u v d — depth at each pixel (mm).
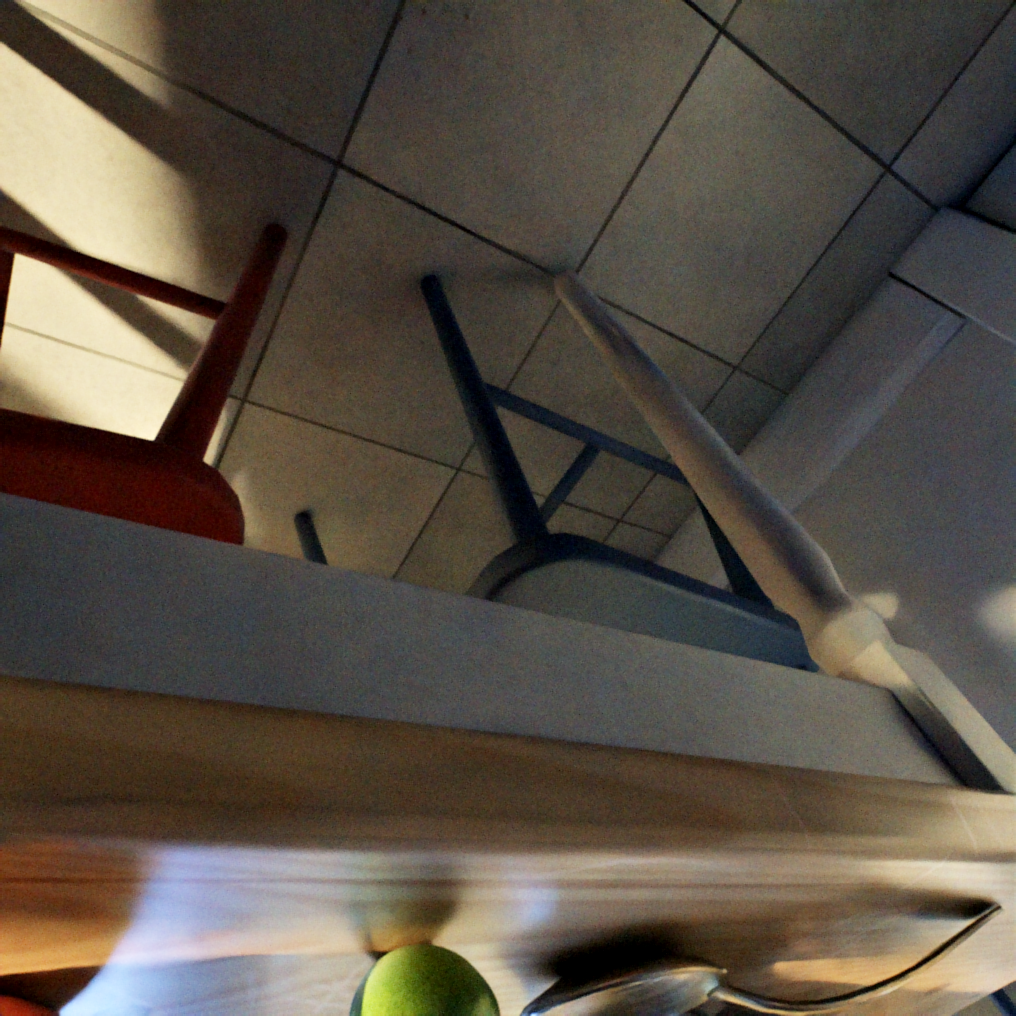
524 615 260
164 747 108
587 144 776
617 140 781
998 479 803
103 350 784
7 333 749
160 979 125
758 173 845
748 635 627
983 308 848
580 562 515
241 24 638
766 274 933
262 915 120
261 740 117
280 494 957
